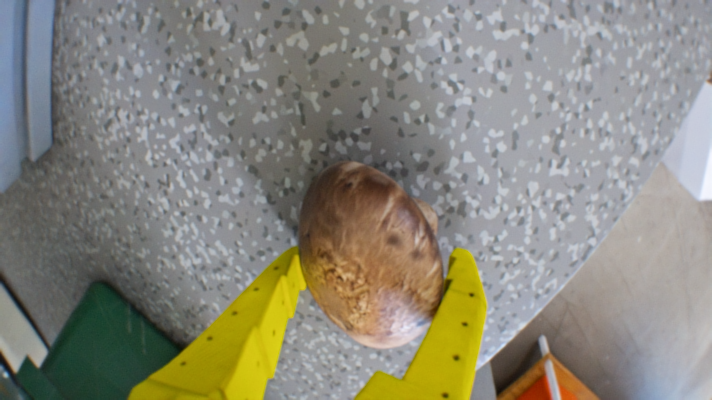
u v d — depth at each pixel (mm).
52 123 123
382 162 113
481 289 93
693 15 71
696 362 1381
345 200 87
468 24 93
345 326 99
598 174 103
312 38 100
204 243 135
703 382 1482
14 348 179
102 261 152
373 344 100
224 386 71
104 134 121
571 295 1237
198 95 111
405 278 86
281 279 107
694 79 80
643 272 1152
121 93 113
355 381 157
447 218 118
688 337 1289
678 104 86
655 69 84
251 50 103
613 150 99
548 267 121
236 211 127
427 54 98
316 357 153
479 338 81
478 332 81
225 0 97
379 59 100
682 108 86
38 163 134
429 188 114
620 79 89
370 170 91
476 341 79
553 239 116
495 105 101
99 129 121
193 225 133
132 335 148
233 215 128
